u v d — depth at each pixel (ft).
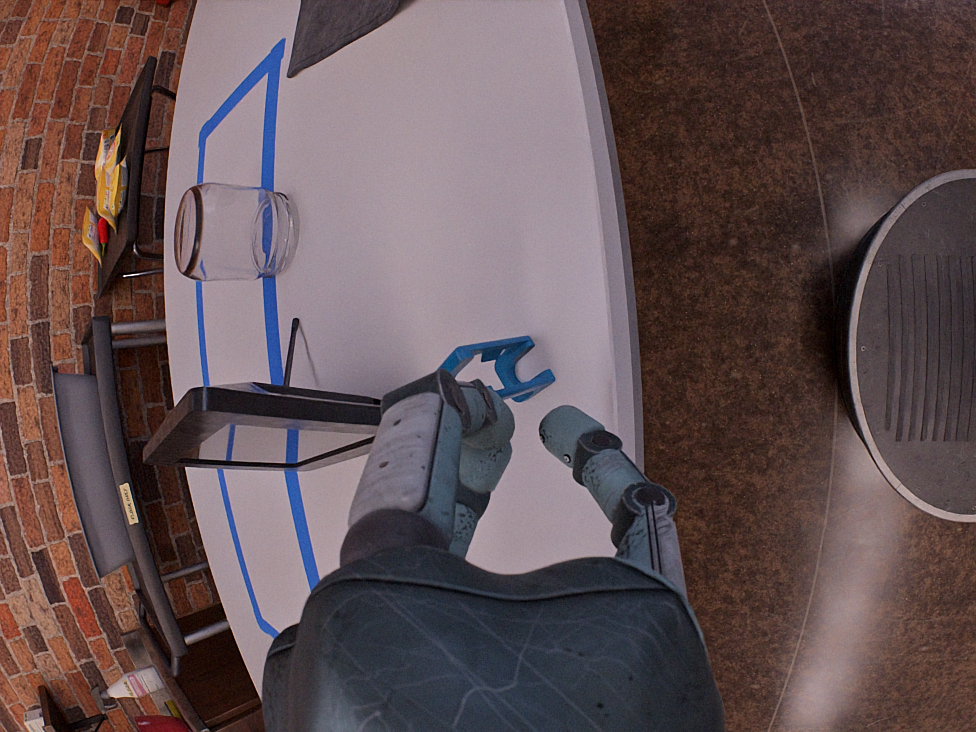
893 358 1.554
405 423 0.334
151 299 3.956
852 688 2.169
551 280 0.786
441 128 0.890
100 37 2.883
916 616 1.918
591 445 0.535
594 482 0.502
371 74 1.005
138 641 3.326
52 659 2.432
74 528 3.058
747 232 2.605
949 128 1.578
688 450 3.003
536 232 0.792
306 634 0.189
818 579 2.439
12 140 2.347
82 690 2.598
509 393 0.687
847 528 2.322
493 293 0.859
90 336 2.915
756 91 2.379
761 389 2.666
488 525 0.928
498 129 0.811
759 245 2.570
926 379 1.450
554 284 0.783
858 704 2.109
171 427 0.663
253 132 1.401
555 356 0.798
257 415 0.646
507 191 0.816
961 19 1.207
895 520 2.100
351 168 1.071
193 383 1.951
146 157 3.738
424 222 0.942
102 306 3.489
